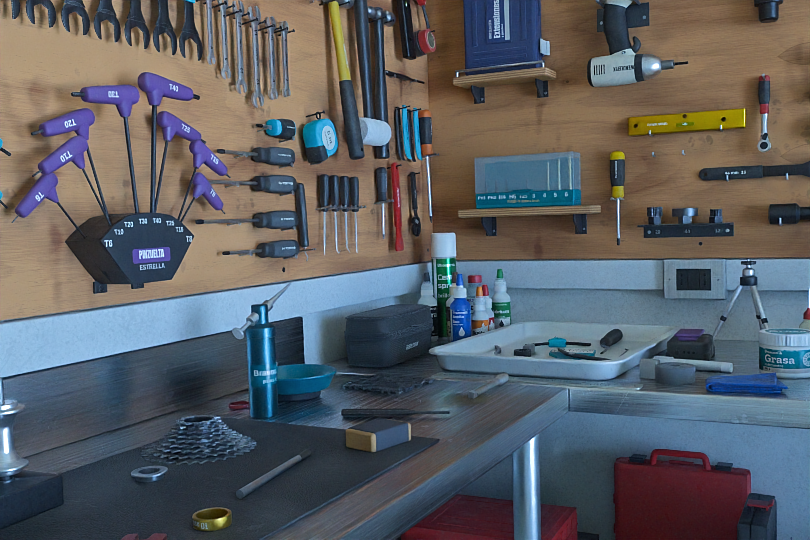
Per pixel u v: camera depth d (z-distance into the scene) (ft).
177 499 2.820
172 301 4.147
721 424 5.968
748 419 4.088
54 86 3.582
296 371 4.629
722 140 5.777
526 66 6.173
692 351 4.934
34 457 3.433
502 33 6.229
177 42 4.235
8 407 2.706
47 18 3.551
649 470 5.947
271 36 4.806
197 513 2.583
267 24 4.775
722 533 5.755
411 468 3.115
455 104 6.633
